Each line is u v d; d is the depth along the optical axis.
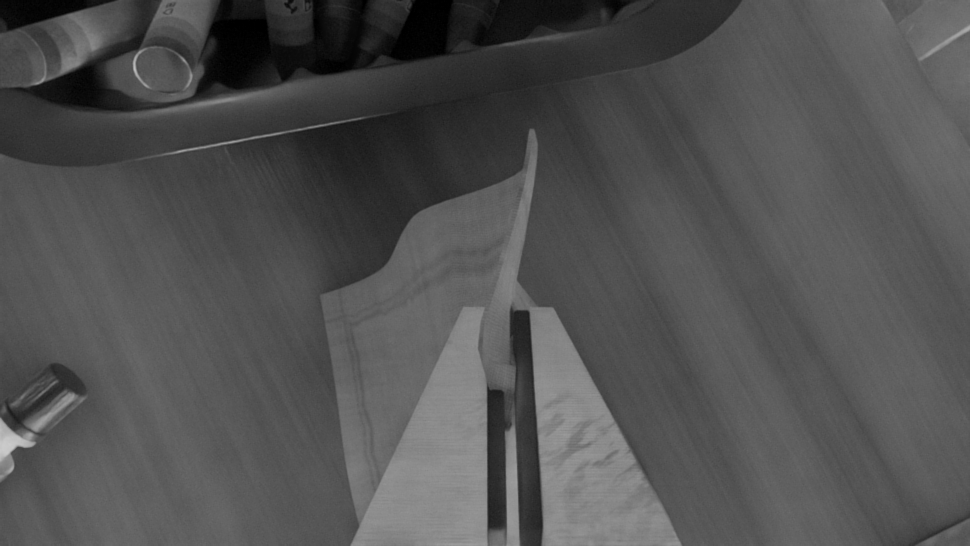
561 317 0.256
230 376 0.244
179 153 0.252
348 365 0.242
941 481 0.261
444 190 0.258
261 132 0.196
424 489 0.081
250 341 0.246
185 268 0.247
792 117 0.273
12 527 0.233
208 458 0.241
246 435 0.242
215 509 0.239
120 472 0.238
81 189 0.247
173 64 0.189
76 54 0.193
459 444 0.086
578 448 0.085
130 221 0.247
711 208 0.266
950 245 0.272
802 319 0.264
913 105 0.278
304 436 0.244
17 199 0.245
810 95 0.275
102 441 0.238
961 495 0.261
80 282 0.244
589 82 0.268
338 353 0.245
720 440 0.256
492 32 0.266
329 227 0.253
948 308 0.269
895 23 0.282
